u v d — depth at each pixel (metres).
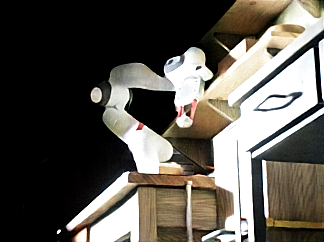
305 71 2.000
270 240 2.489
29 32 8.198
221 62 3.884
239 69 3.653
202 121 4.334
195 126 4.413
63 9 7.995
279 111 2.118
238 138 2.760
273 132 2.145
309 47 1.991
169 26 7.868
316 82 1.949
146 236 2.996
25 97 8.916
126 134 4.007
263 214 2.267
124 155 9.964
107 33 8.323
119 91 4.086
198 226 3.075
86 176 9.878
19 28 8.139
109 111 4.089
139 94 9.898
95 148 9.478
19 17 8.020
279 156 2.291
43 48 8.402
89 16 8.044
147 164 3.891
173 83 3.899
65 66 8.283
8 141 9.586
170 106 10.645
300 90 2.018
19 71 8.642
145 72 3.994
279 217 2.516
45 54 8.454
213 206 3.112
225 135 2.867
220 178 2.883
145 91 9.803
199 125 4.397
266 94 2.198
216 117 4.276
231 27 4.060
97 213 3.482
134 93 10.091
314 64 1.961
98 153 10.052
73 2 7.769
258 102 2.137
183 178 3.061
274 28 3.467
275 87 2.150
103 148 10.086
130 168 9.998
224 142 2.872
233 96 2.358
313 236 2.529
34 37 8.261
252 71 3.678
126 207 3.174
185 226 3.062
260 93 2.234
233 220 2.752
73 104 8.829
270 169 2.550
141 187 3.040
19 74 8.679
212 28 4.068
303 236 2.521
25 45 8.339
